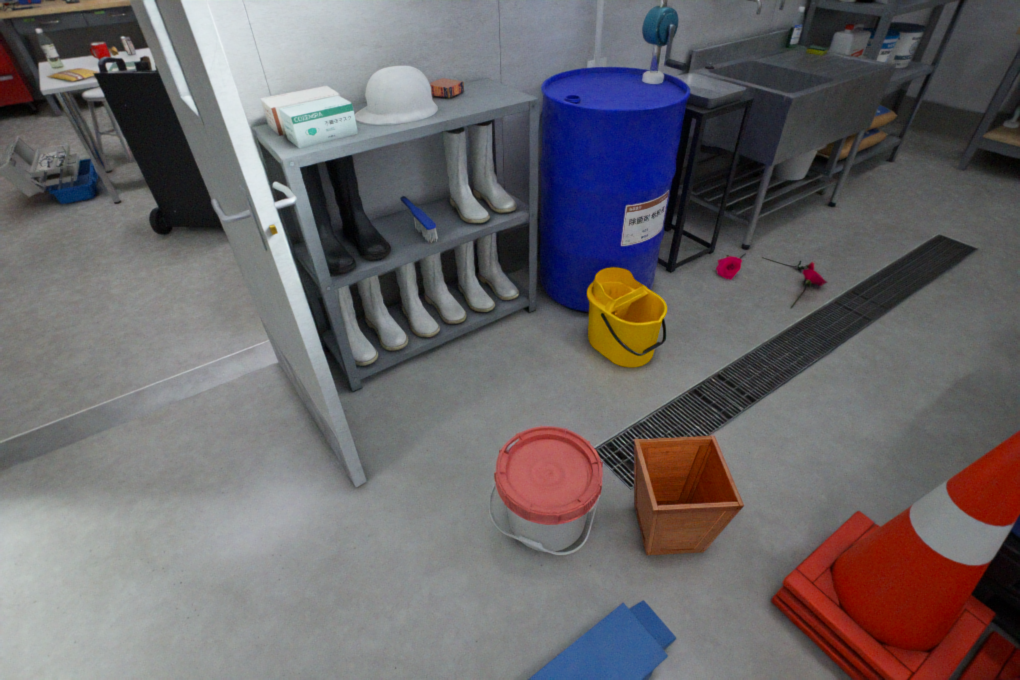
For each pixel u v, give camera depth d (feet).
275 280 4.533
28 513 5.949
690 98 7.877
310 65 6.023
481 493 6.048
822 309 8.509
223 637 4.931
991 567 4.600
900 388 7.175
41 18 15.134
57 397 7.305
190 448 6.602
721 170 11.248
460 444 6.581
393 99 5.819
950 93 13.404
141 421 6.950
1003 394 7.062
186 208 10.344
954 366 7.477
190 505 5.992
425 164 7.504
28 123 15.973
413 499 6.004
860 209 11.022
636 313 7.907
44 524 5.842
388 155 7.119
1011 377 7.296
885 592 4.244
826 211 10.981
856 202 11.260
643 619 4.733
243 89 5.774
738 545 5.528
